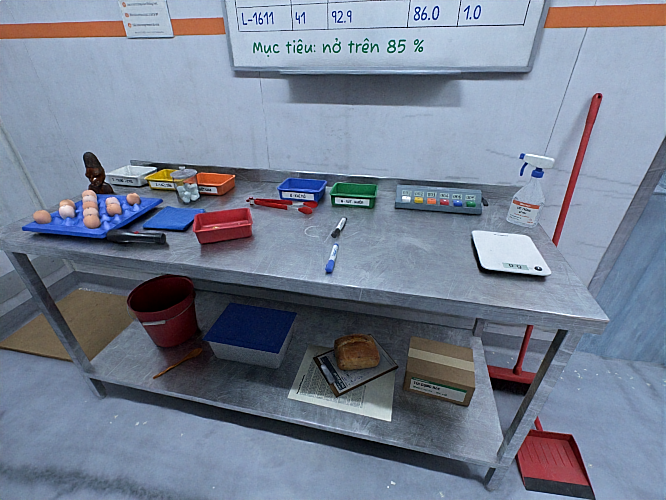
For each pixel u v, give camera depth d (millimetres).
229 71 1346
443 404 1288
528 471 1256
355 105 1305
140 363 1467
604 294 2185
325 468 1272
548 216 1360
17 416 1463
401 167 1391
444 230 1063
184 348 1541
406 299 792
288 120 1395
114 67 1446
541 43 1080
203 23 1274
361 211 1196
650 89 1078
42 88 1580
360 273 856
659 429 1398
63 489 1215
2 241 1028
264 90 1354
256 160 1524
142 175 1423
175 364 1448
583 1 1006
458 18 1082
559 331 809
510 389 1526
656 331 1891
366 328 1648
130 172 1551
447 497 1187
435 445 1153
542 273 821
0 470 1272
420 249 960
